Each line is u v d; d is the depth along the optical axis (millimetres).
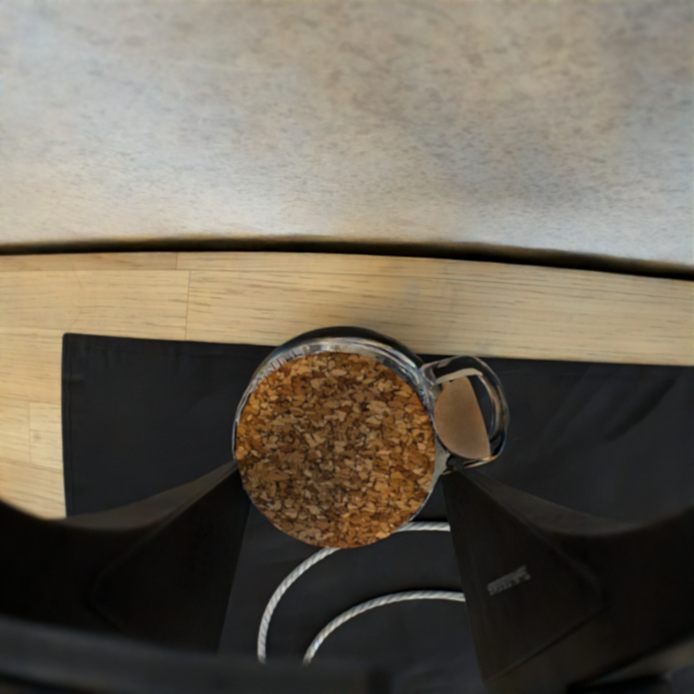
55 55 71
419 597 215
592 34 62
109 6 59
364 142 117
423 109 96
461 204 165
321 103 96
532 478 216
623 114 85
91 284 233
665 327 212
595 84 76
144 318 231
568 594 59
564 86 79
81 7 58
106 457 232
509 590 83
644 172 113
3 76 75
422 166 131
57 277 235
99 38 67
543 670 66
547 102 86
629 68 69
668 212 142
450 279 220
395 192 158
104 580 53
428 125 104
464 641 217
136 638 61
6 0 54
